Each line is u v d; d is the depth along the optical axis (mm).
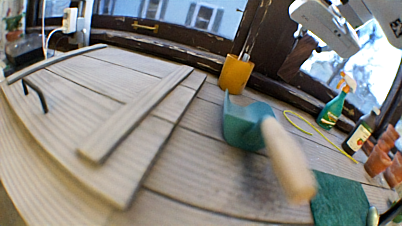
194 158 194
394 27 51
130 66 340
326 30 213
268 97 505
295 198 76
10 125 98
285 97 487
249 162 215
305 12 203
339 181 214
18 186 60
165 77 309
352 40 183
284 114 412
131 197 114
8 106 114
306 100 472
